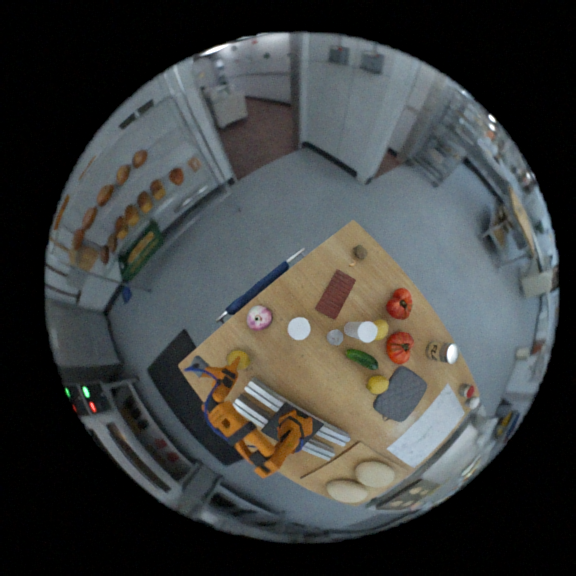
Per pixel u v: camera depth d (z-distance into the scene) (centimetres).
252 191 168.0
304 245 152.5
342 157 161.6
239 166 179.5
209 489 72.4
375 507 26.1
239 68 146.5
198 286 143.5
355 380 45.6
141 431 81.4
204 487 64.7
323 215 160.2
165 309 138.1
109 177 51.8
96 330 95.9
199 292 142.3
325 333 48.9
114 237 79.9
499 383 110.3
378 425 41.5
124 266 109.2
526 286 122.5
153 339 130.7
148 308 137.8
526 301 139.2
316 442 39.3
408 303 44.8
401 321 49.5
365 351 47.6
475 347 128.3
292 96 109.1
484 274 149.3
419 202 169.4
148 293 141.4
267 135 198.4
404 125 132.5
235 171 177.2
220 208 163.2
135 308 137.3
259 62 119.1
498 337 128.6
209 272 146.6
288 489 94.2
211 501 60.3
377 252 54.8
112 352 107.2
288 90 189.1
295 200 164.4
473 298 141.8
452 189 182.8
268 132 201.1
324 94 96.1
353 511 73.7
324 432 38.8
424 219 163.3
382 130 97.5
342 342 48.2
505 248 132.0
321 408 43.6
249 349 47.6
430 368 45.6
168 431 106.1
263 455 18.0
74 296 65.2
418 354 46.9
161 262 149.4
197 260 149.4
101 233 77.4
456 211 170.9
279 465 16.6
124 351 124.8
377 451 38.6
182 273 146.4
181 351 128.4
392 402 42.4
